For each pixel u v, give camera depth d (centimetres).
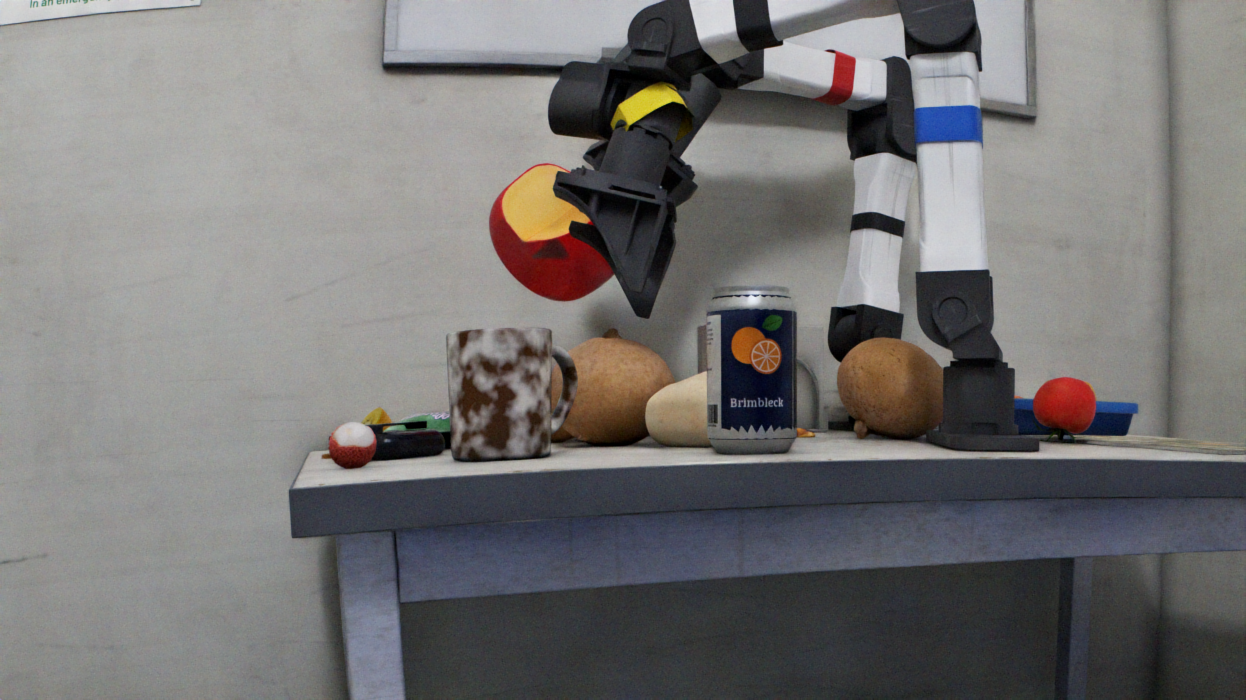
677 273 142.0
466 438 80.7
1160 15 160.9
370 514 65.5
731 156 140.8
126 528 121.5
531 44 125.9
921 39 87.6
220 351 121.5
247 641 130.8
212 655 129.3
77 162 108.3
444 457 91.2
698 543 78.2
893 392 110.6
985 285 93.1
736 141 140.6
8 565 116.1
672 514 77.0
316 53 116.8
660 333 143.0
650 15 91.5
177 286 117.4
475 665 143.4
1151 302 172.0
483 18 122.7
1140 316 171.7
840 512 81.9
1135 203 166.8
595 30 128.5
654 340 143.0
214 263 118.6
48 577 118.6
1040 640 177.5
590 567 75.6
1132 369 173.3
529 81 128.1
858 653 165.2
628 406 98.5
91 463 117.9
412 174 125.6
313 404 127.7
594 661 149.8
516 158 130.1
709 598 154.2
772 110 141.3
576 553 75.0
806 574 159.1
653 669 153.3
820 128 144.5
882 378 110.4
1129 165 164.8
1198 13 154.6
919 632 168.5
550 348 82.4
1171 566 182.1
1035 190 159.4
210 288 119.2
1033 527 88.8
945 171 92.2
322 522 64.4
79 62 104.9
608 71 94.9
